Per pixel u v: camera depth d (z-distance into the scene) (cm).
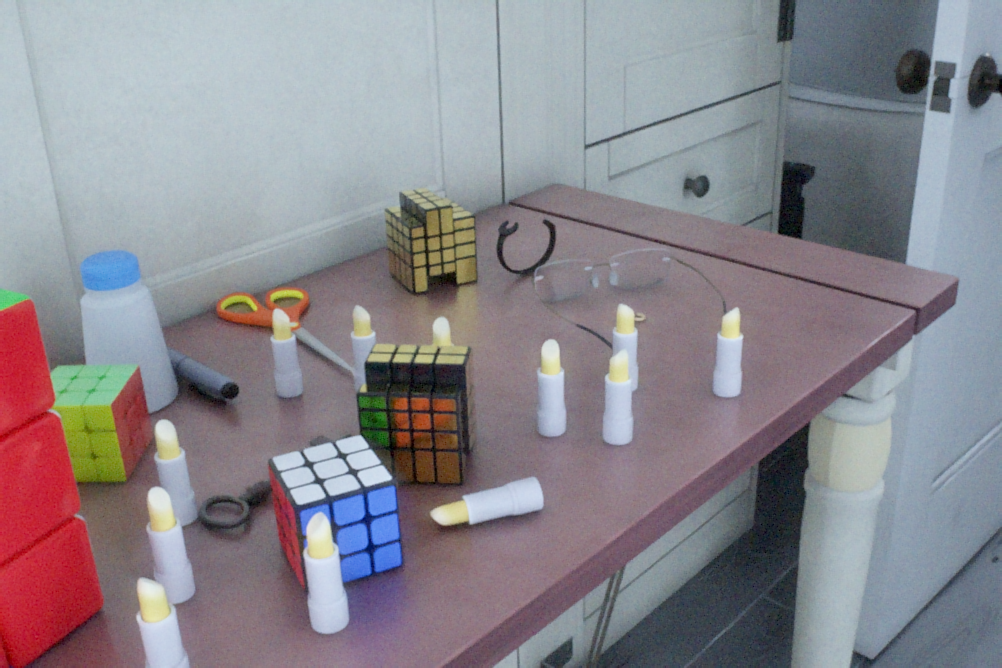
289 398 75.9
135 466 67.8
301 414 73.7
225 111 88.1
